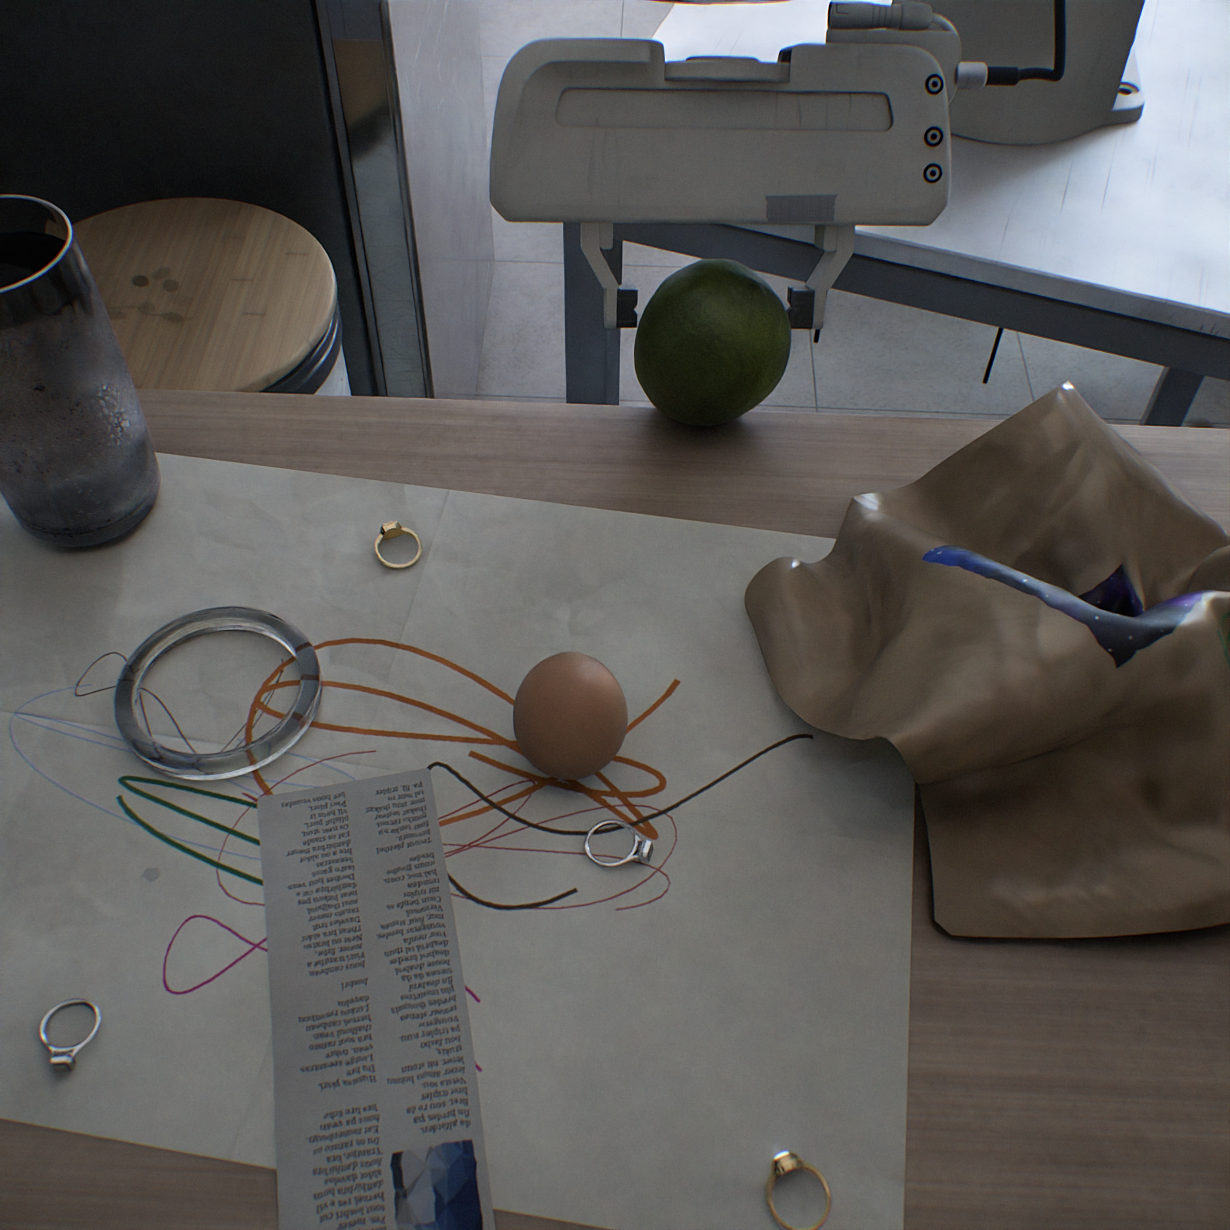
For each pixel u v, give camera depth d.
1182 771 0.469
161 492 0.594
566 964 0.457
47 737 0.512
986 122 0.808
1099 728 0.465
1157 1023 0.446
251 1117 0.422
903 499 0.579
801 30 0.900
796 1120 0.424
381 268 1.376
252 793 0.497
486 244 1.954
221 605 0.554
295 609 0.553
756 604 0.537
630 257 2.204
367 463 0.608
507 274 2.171
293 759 0.507
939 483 0.566
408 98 1.273
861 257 0.771
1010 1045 0.441
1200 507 0.598
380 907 0.468
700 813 0.495
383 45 1.185
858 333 2.090
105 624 0.547
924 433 0.625
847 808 0.497
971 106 0.807
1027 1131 0.423
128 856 0.480
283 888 0.472
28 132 1.265
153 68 1.209
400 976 0.452
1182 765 0.469
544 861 0.481
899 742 0.430
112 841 0.484
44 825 0.488
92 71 1.213
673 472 0.607
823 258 0.603
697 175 0.566
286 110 1.238
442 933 0.463
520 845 0.485
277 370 1.107
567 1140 0.420
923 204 0.574
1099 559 0.535
